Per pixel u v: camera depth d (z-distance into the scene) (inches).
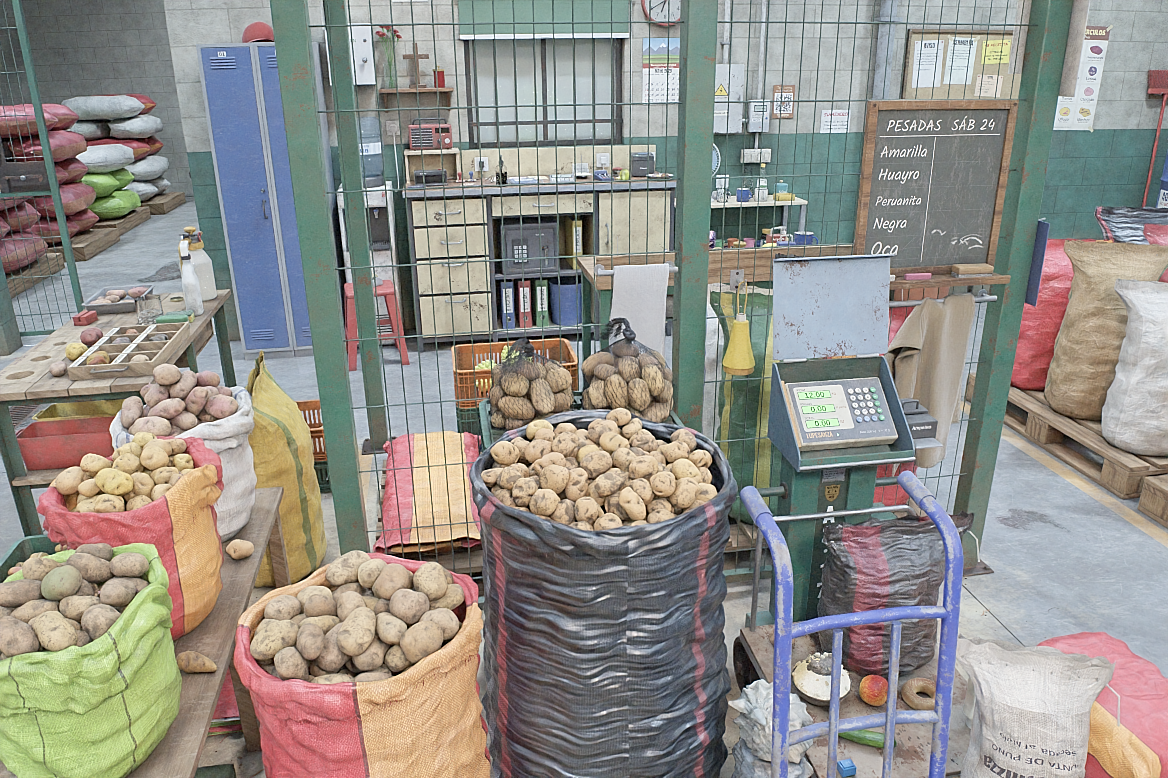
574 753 67.32
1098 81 233.18
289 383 188.76
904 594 80.17
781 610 58.92
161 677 61.71
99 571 63.11
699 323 96.91
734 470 115.52
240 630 60.50
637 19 207.59
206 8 190.92
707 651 69.49
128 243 344.24
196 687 70.88
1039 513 130.69
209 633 77.74
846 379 87.56
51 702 54.86
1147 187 245.65
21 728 56.41
